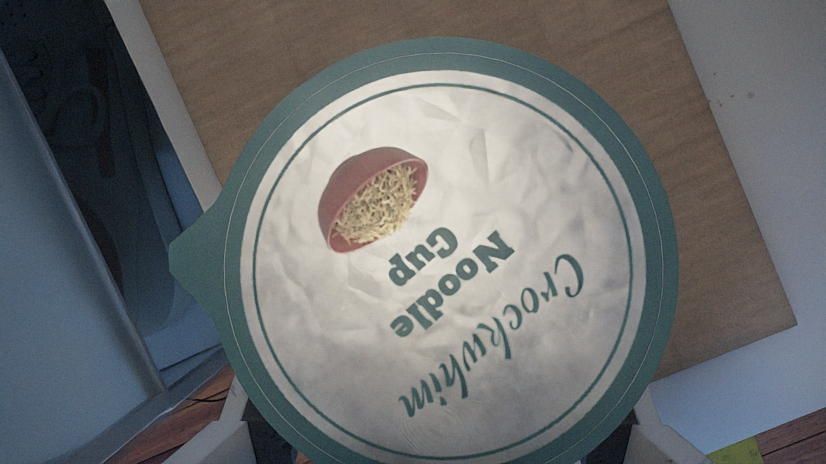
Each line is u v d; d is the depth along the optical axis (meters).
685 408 0.241
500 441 0.133
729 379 0.239
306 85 0.129
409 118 0.129
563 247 0.129
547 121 0.127
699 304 0.233
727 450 1.081
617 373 0.130
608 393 0.131
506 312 0.131
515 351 0.131
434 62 0.127
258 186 0.131
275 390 0.134
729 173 0.229
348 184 0.130
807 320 0.236
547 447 0.132
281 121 0.130
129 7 0.240
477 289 0.130
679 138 0.229
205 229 0.133
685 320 0.233
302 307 0.133
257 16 0.233
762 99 0.230
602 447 0.145
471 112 0.128
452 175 0.129
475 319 0.131
